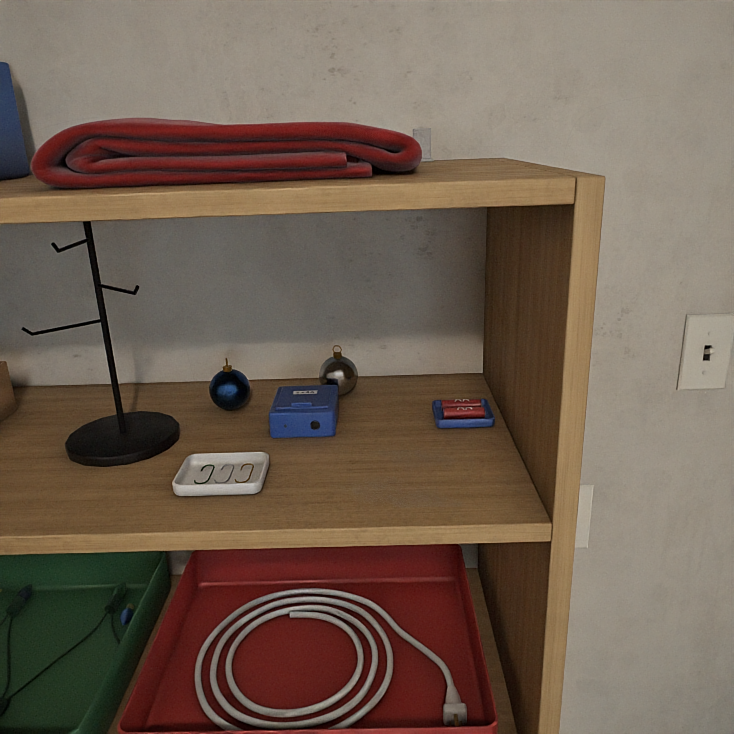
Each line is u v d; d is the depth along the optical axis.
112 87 0.842
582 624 1.115
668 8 0.805
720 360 0.950
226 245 0.907
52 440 0.794
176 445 0.769
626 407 0.982
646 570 1.078
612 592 1.093
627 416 0.986
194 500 0.650
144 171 0.561
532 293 0.641
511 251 0.733
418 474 0.683
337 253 0.909
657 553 1.066
